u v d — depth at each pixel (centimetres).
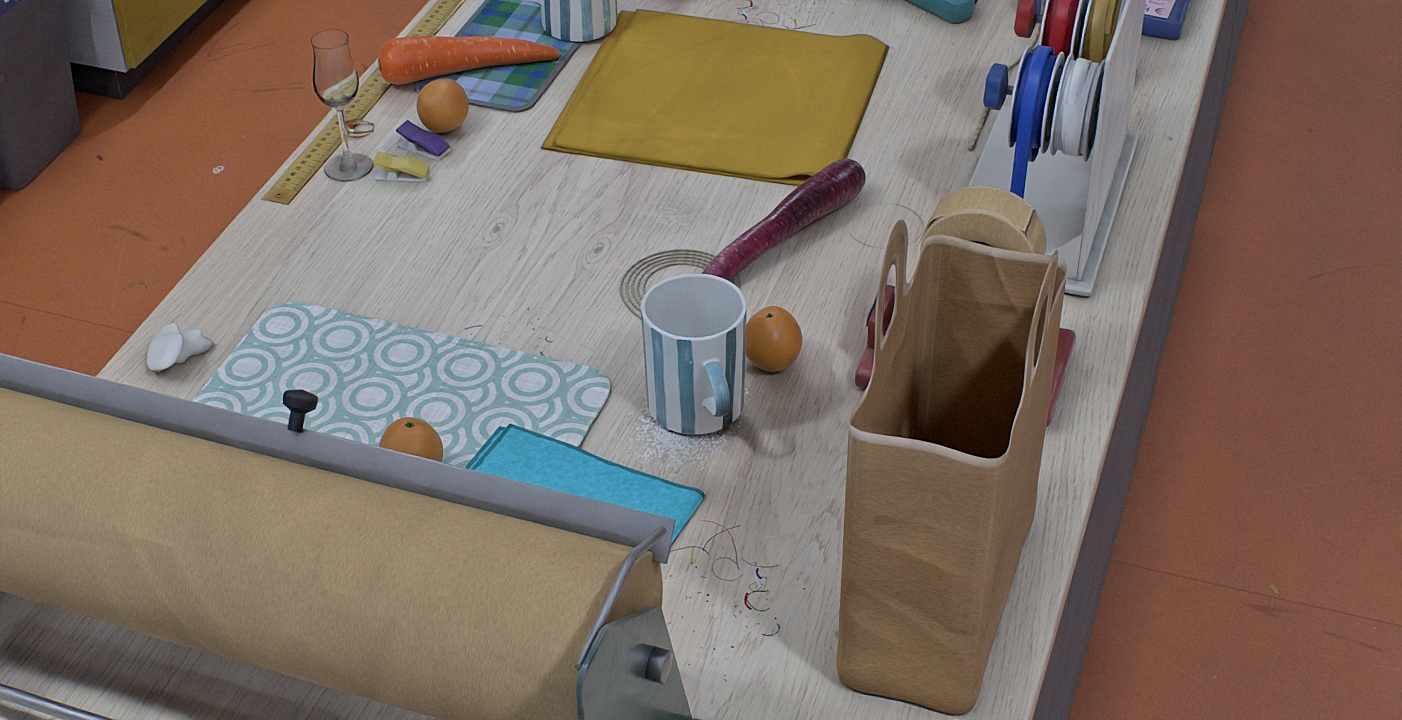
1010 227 146.2
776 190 178.2
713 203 176.7
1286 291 310.6
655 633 116.9
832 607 138.8
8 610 139.0
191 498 119.7
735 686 133.3
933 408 142.5
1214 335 302.3
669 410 151.4
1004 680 133.4
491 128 186.6
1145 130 185.3
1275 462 280.0
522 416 154.2
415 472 123.1
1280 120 348.9
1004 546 129.1
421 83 192.3
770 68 193.3
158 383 158.3
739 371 150.8
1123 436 219.4
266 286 168.1
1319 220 325.4
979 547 120.3
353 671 116.9
